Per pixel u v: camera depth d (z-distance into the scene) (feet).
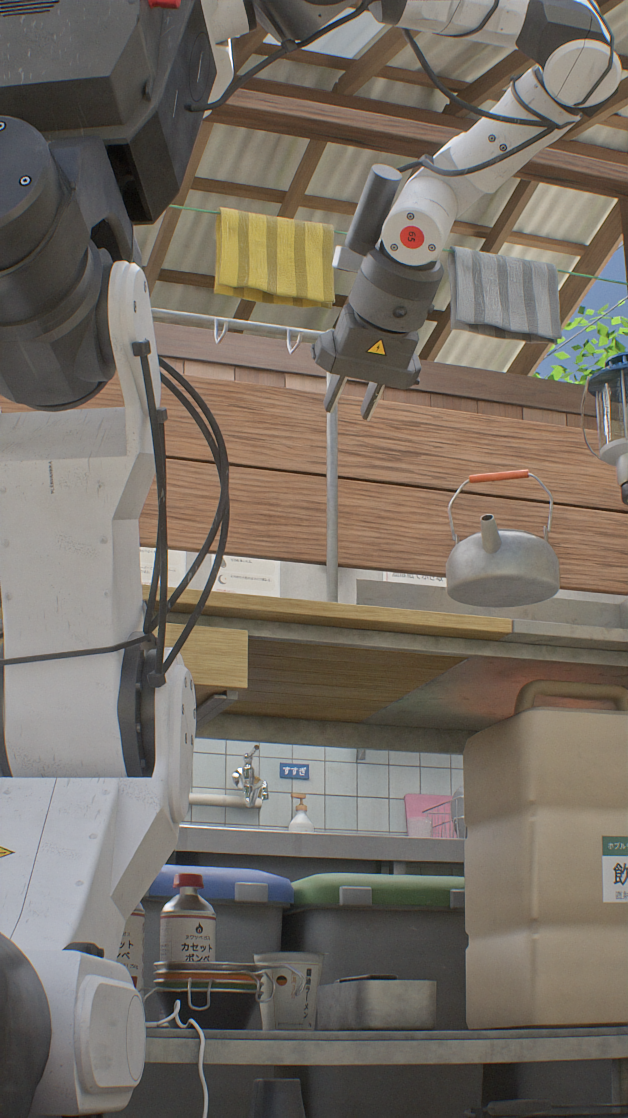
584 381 67.432
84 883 4.058
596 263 22.523
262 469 8.019
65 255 4.015
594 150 20.522
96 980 3.479
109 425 4.628
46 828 4.271
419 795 15.757
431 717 7.177
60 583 4.511
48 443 4.562
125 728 4.488
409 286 5.650
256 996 5.389
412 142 8.865
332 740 7.213
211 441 4.721
